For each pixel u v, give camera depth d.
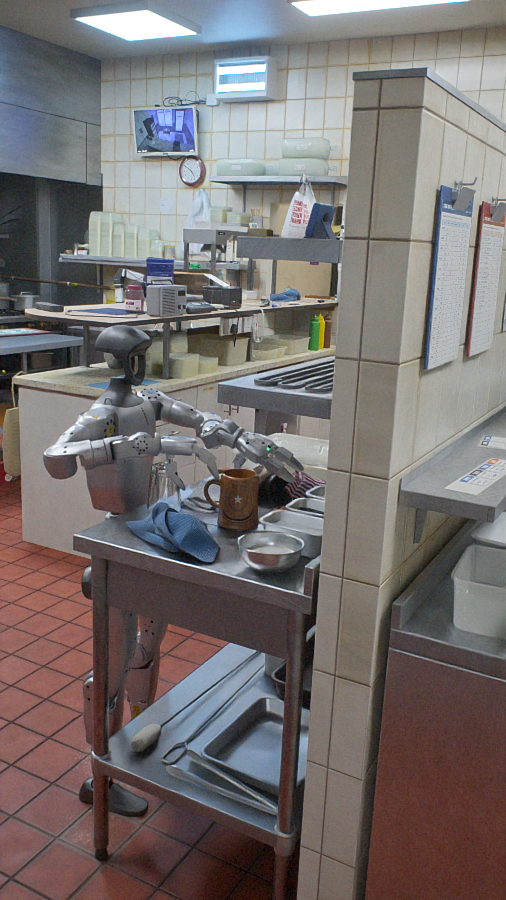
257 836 1.763
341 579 1.491
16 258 7.083
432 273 1.439
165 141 6.144
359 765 1.550
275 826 1.753
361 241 1.344
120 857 2.054
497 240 1.797
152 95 6.237
